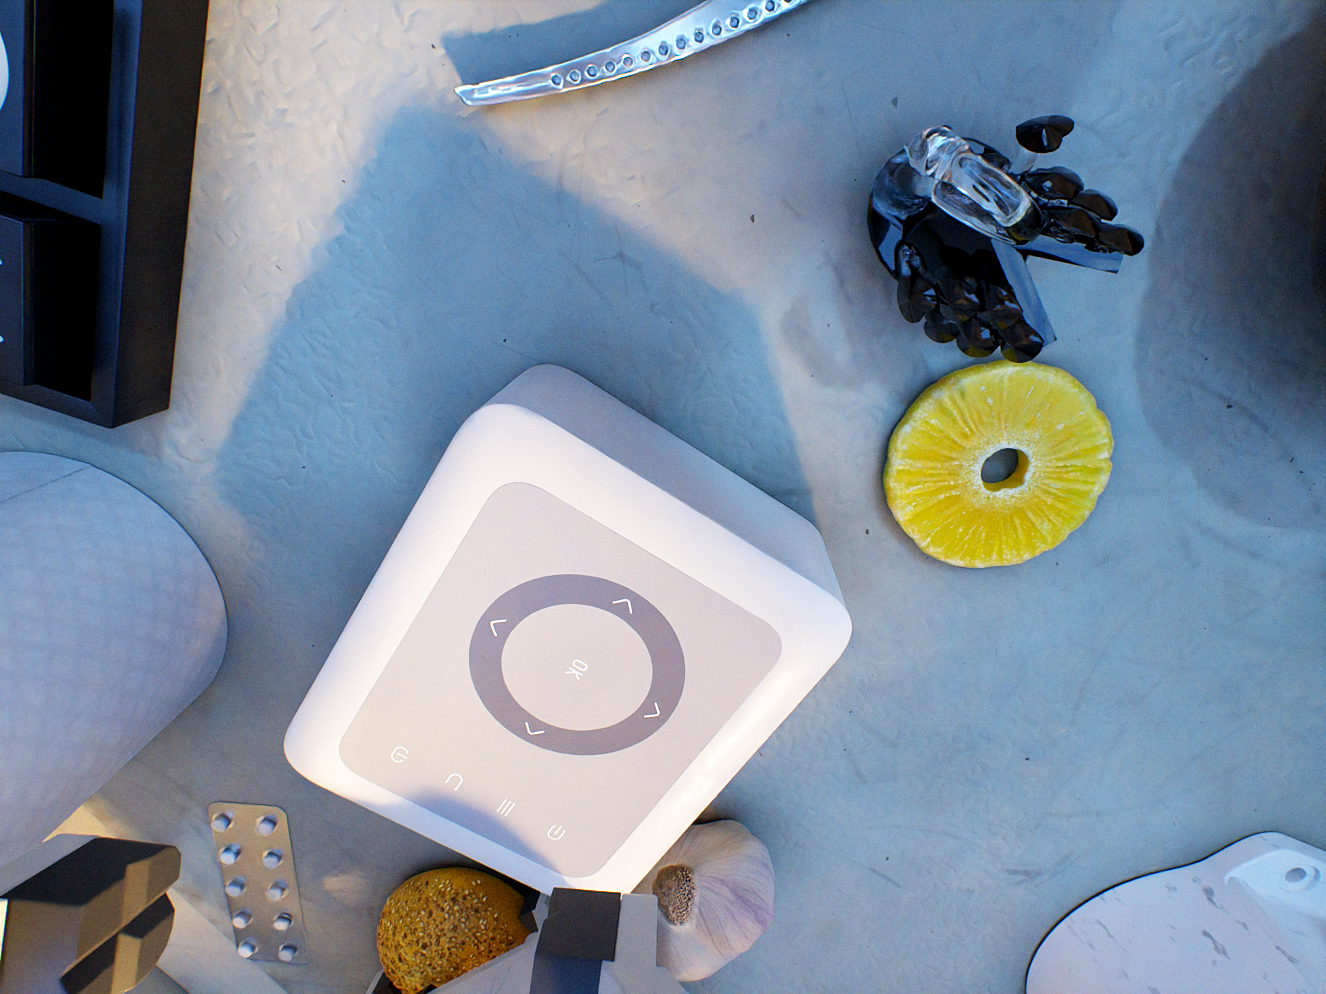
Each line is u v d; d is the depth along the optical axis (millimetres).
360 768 235
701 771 232
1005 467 258
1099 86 214
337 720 228
